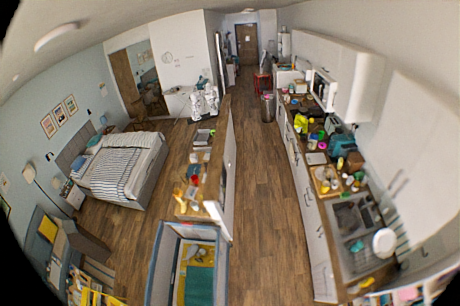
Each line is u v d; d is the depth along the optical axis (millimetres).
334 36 1853
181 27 3182
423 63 622
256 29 7218
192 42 3406
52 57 1044
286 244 1770
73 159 2216
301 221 2020
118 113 4070
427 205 403
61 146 1934
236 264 1591
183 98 4208
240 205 2337
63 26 482
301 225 1969
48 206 1194
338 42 1396
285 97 2969
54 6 219
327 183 1426
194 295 1058
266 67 6599
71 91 2250
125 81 3862
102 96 3364
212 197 1236
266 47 6125
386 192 1076
